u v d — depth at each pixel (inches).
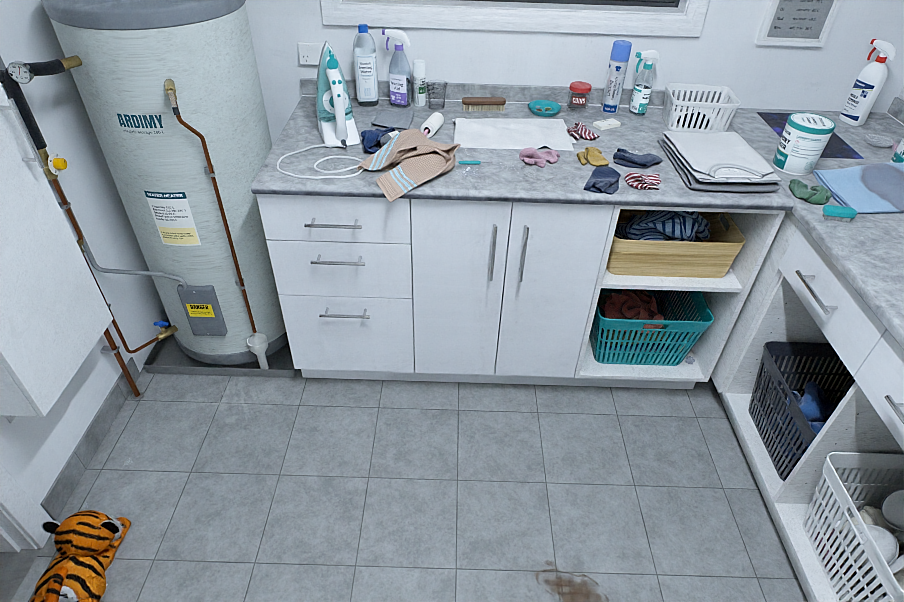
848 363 56.65
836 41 79.51
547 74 83.06
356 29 79.57
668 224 73.15
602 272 72.51
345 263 70.19
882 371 52.17
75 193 73.38
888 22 77.84
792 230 66.99
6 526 64.91
